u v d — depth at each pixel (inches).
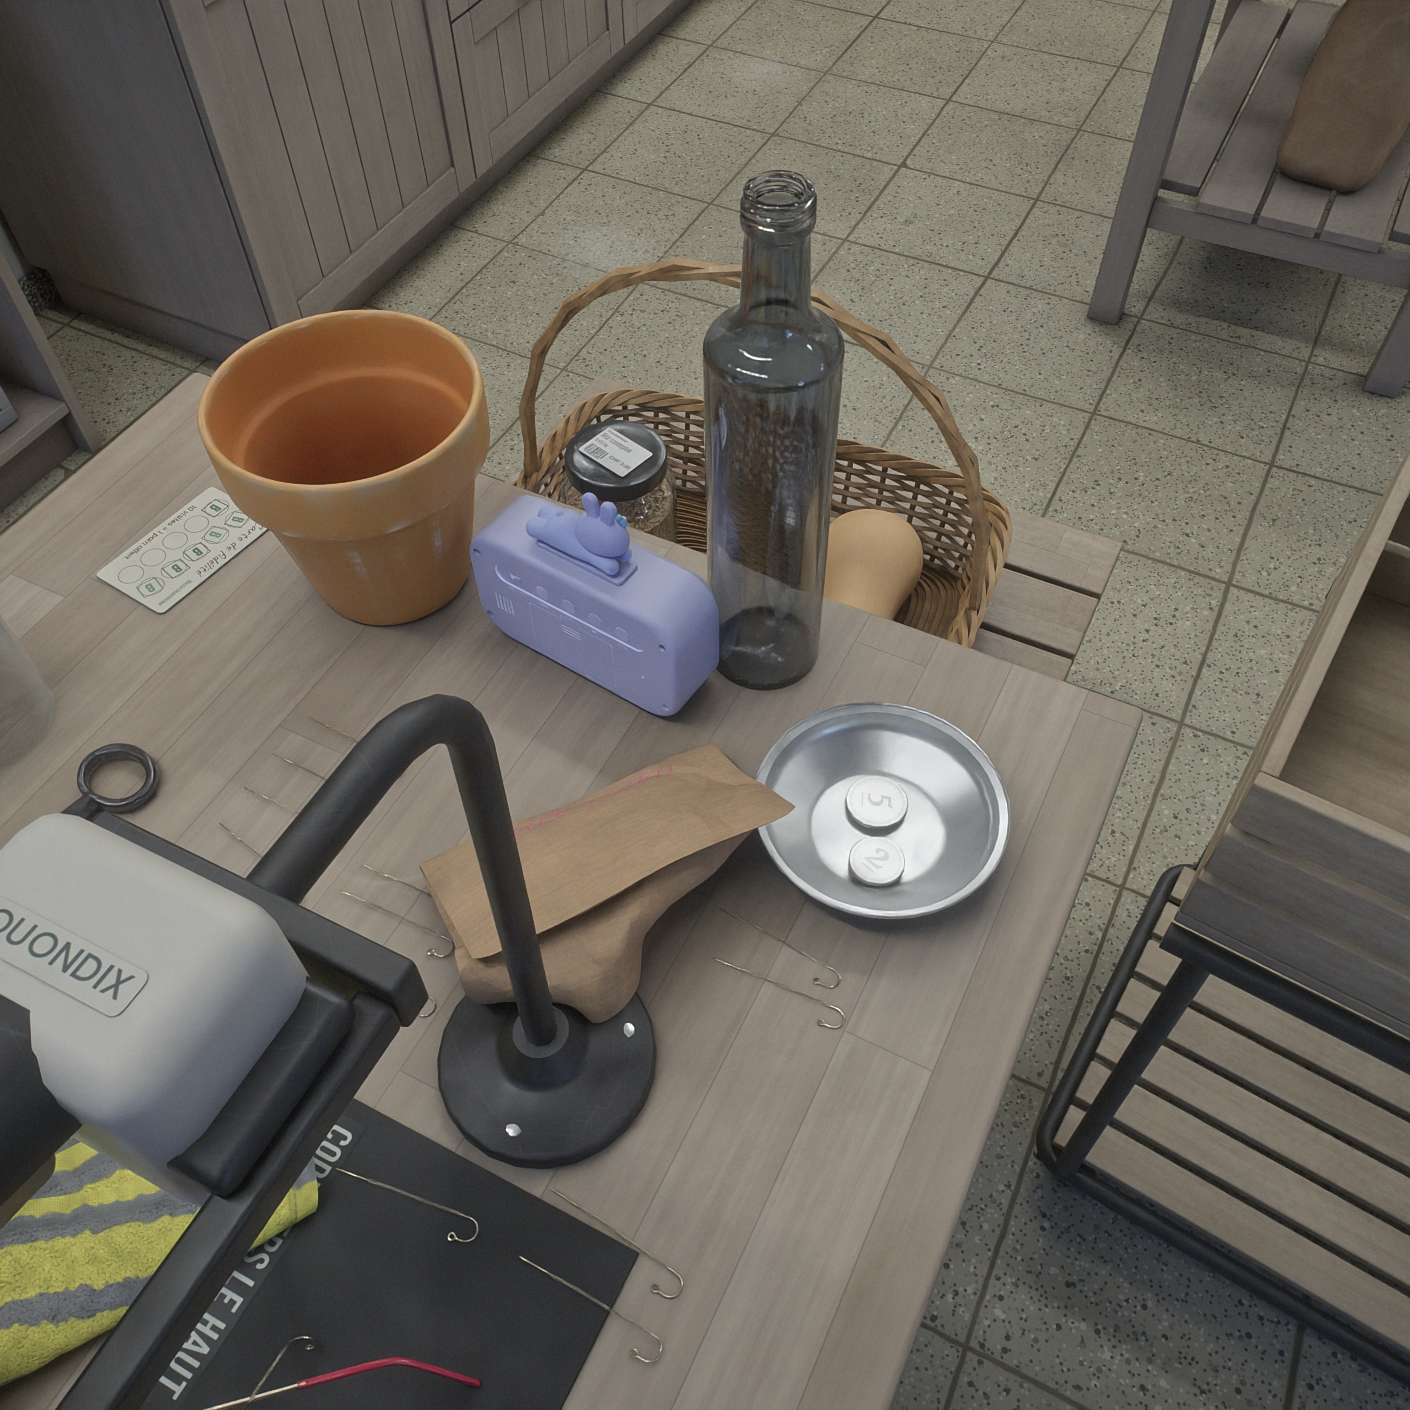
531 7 98.09
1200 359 90.97
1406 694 42.20
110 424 88.19
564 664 27.39
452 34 90.60
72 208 85.74
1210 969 37.34
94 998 9.63
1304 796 31.83
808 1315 19.71
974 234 100.89
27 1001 9.64
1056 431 86.54
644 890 22.18
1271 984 36.68
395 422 28.63
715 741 26.38
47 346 80.17
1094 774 25.76
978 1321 52.90
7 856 10.43
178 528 30.32
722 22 123.01
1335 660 43.12
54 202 86.19
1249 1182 52.00
